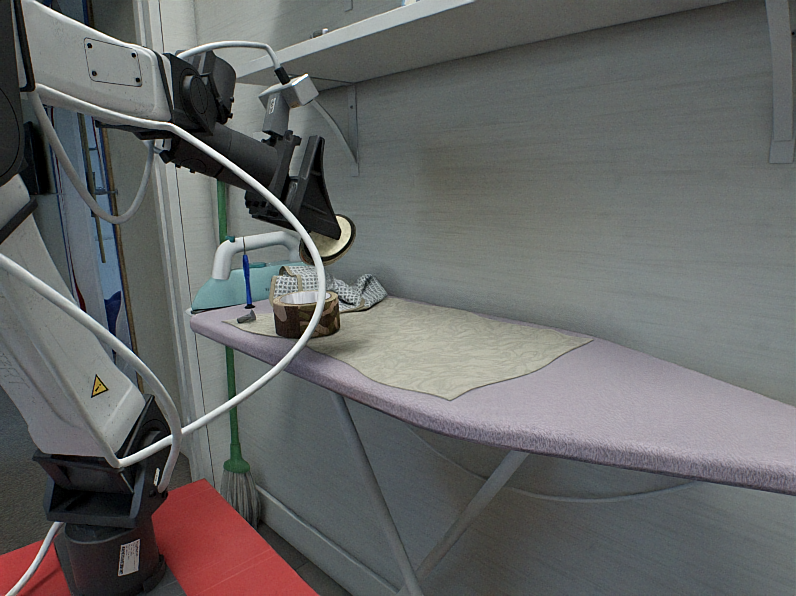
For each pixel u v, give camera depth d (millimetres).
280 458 1592
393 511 1232
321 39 783
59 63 318
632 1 589
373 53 818
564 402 538
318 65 890
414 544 1198
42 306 308
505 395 560
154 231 2002
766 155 593
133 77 392
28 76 283
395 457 1189
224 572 431
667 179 677
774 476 409
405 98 974
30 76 284
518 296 876
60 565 440
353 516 1360
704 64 621
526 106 802
